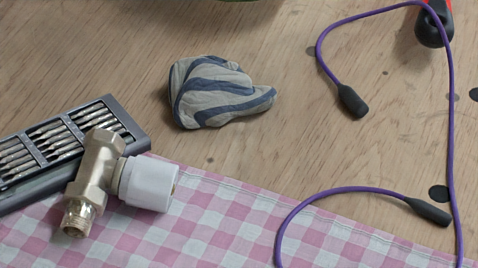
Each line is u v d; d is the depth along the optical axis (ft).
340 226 2.814
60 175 2.822
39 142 2.935
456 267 2.718
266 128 3.043
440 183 2.935
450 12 3.213
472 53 3.292
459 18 3.399
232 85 2.998
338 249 2.763
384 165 2.970
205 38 3.282
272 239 2.776
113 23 3.310
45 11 3.334
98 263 2.701
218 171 2.929
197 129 3.029
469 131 3.071
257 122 3.057
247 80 3.025
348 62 3.240
